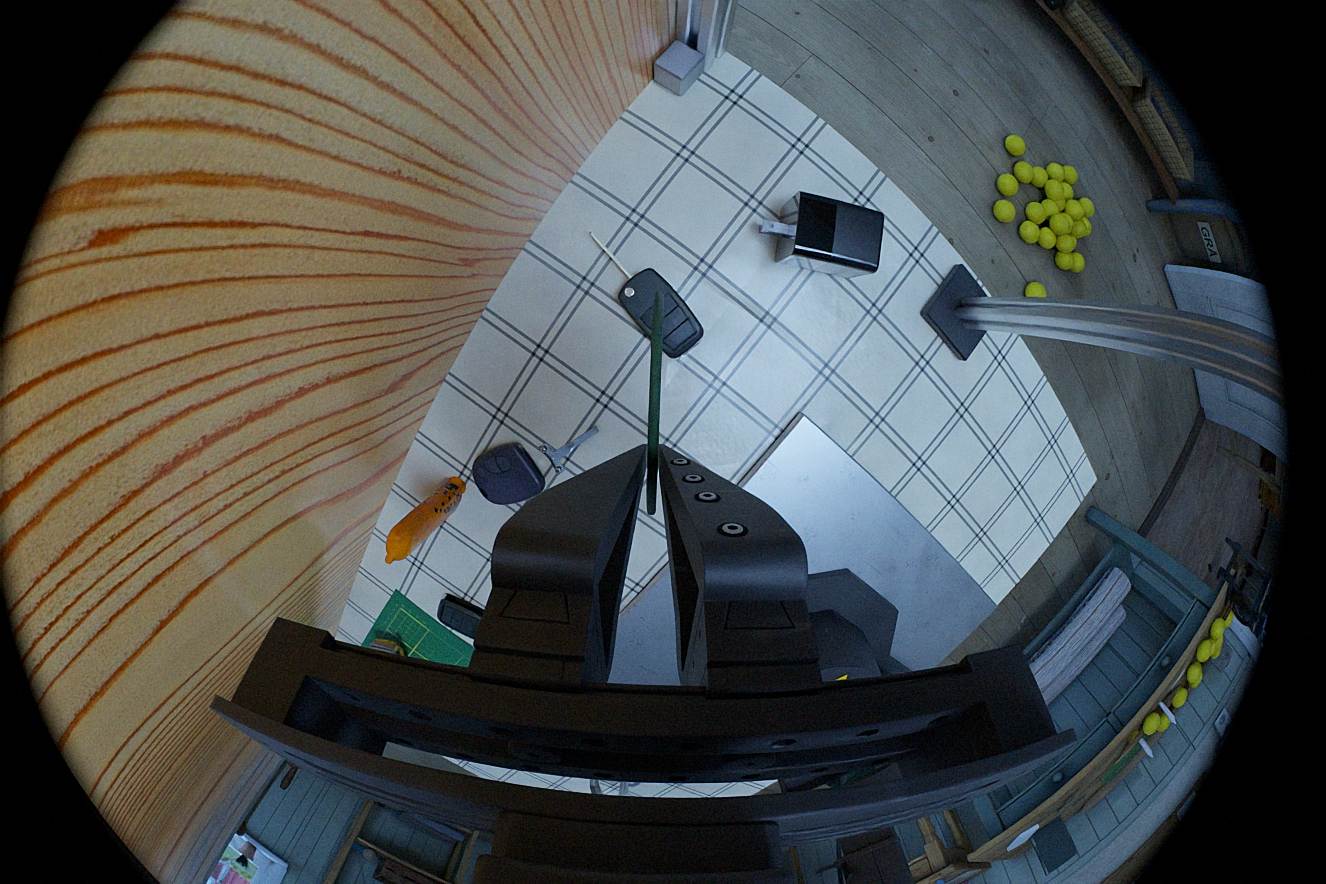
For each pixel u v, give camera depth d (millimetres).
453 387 339
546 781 518
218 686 189
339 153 98
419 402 316
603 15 145
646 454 145
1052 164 685
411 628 428
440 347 288
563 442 349
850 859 203
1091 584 958
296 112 71
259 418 143
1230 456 758
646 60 219
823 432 323
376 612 429
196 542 130
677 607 106
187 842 141
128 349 62
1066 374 922
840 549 355
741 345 316
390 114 104
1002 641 1252
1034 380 302
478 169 177
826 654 315
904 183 819
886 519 344
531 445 351
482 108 143
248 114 57
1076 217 692
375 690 56
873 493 336
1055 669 936
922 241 277
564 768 70
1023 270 847
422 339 253
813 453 329
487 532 381
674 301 294
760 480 338
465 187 180
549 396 337
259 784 287
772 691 59
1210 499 973
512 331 322
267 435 154
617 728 55
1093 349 883
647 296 294
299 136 79
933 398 317
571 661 63
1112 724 577
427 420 349
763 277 298
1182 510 1015
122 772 69
